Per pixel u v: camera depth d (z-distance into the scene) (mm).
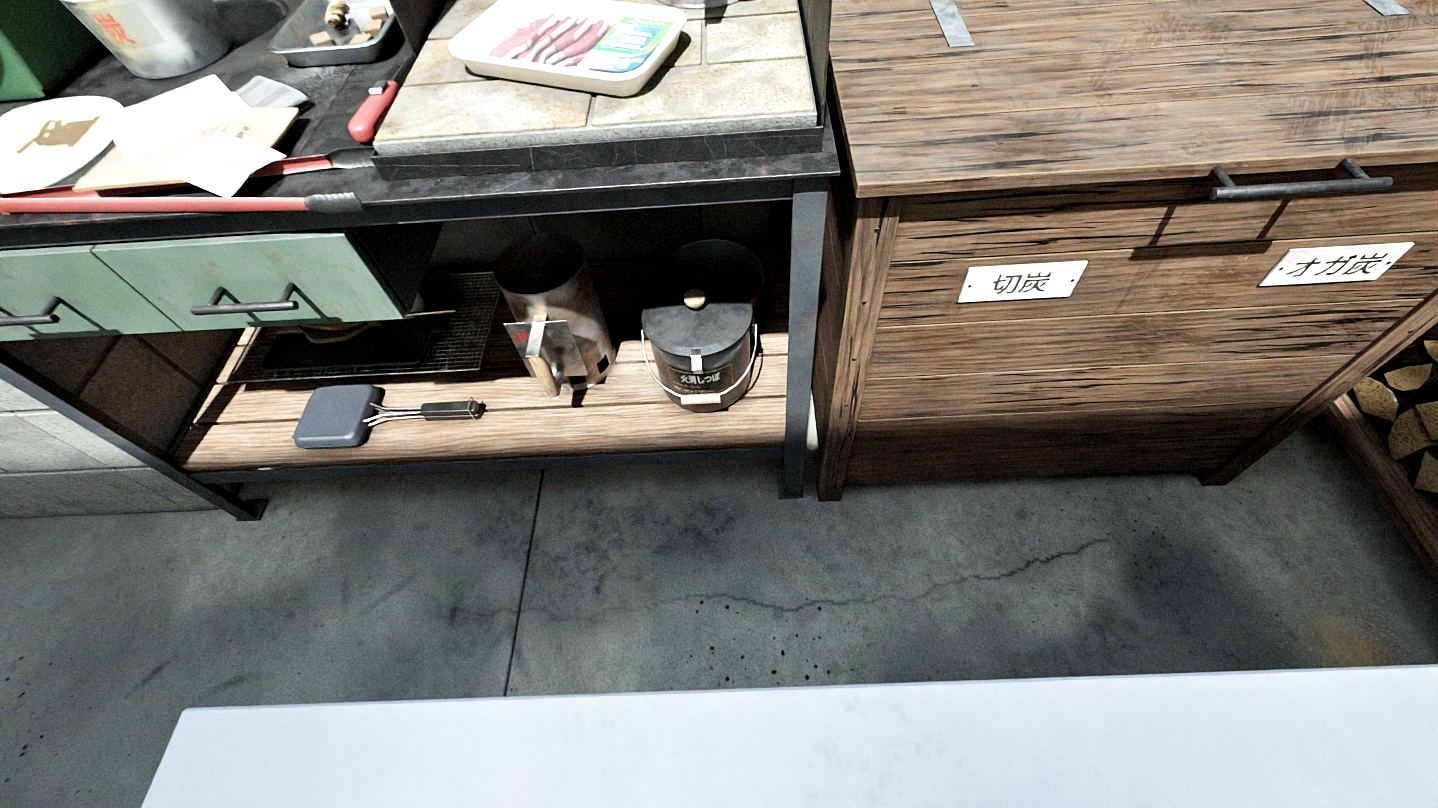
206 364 1363
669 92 691
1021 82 739
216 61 903
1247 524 1244
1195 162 637
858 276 791
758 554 1273
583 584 1261
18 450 1184
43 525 1420
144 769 1119
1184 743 258
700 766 265
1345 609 1142
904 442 1145
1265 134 655
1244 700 266
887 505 1316
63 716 1180
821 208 722
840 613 1196
